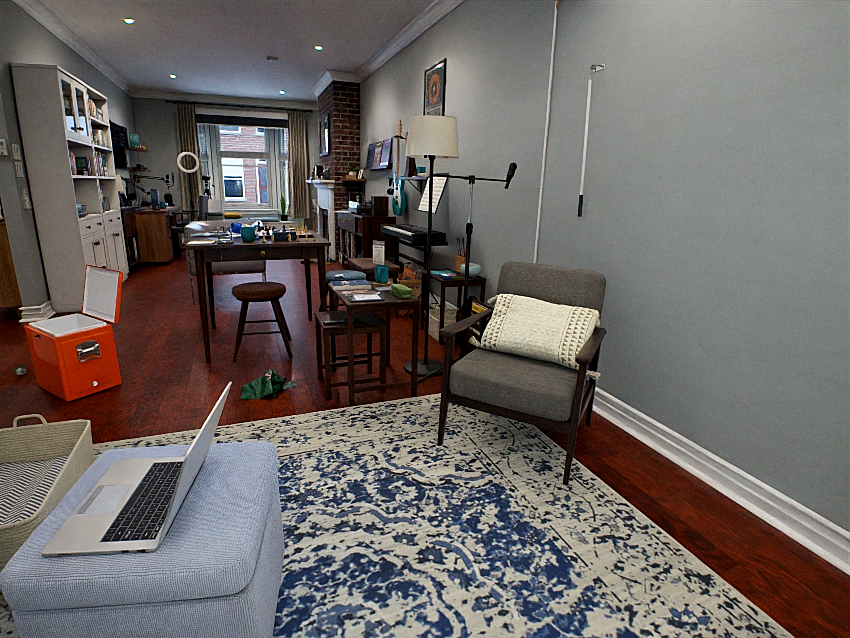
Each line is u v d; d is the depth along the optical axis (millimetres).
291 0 3657
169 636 853
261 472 1113
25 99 3292
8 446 1602
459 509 1601
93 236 4024
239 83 6819
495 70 3041
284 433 2053
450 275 3306
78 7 3716
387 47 4838
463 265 3289
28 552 820
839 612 1193
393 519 1541
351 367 2287
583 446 2039
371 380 2470
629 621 1177
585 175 2341
